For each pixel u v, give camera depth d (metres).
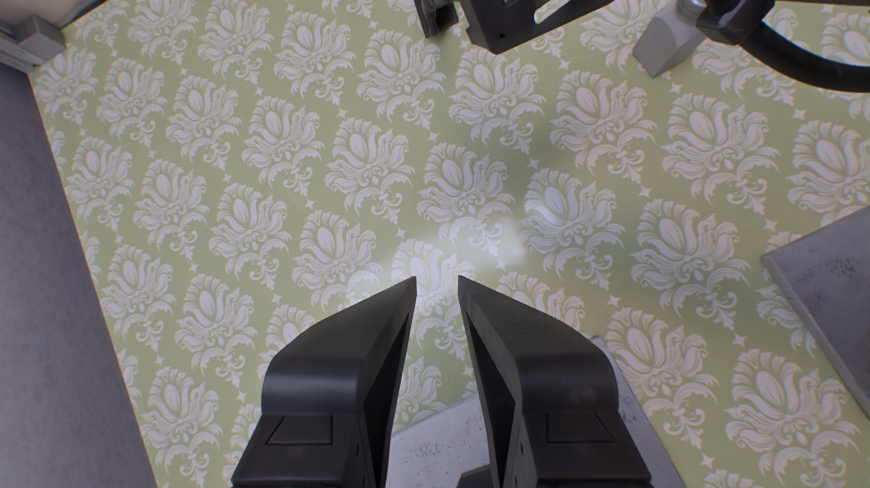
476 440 0.379
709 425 0.362
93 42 0.537
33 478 0.412
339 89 0.467
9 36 0.515
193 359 0.454
